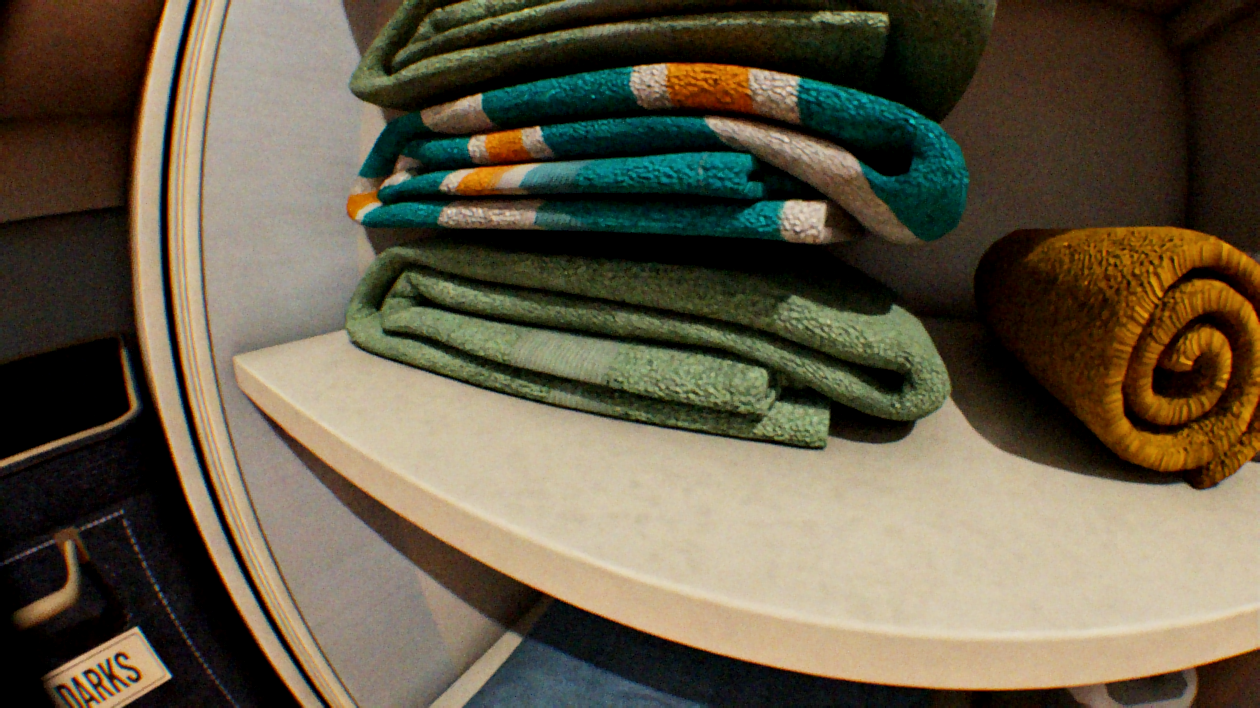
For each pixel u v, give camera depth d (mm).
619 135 155
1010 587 83
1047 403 198
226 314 167
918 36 149
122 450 104
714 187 131
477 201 180
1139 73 330
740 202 144
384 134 206
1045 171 380
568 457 140
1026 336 187
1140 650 60
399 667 264
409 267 227
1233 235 258
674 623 90
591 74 153
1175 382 123
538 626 391
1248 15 186
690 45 158
